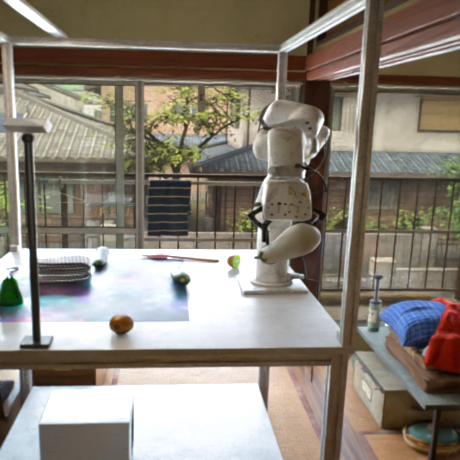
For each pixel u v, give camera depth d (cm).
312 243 132.5
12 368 142.4
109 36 305.0
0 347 142.0
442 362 243.2
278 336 153.2
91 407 196.4
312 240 132.3
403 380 255.8
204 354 144.4
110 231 337.7
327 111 320.1
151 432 224.2
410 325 257.5
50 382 281.4
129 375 322.4
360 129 135.1
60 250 246.0
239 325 160.8
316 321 165.3
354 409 289.7
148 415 237.0
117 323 150.0
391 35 188.1
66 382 281.9
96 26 303.5
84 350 141.8
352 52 229.9
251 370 332.4
